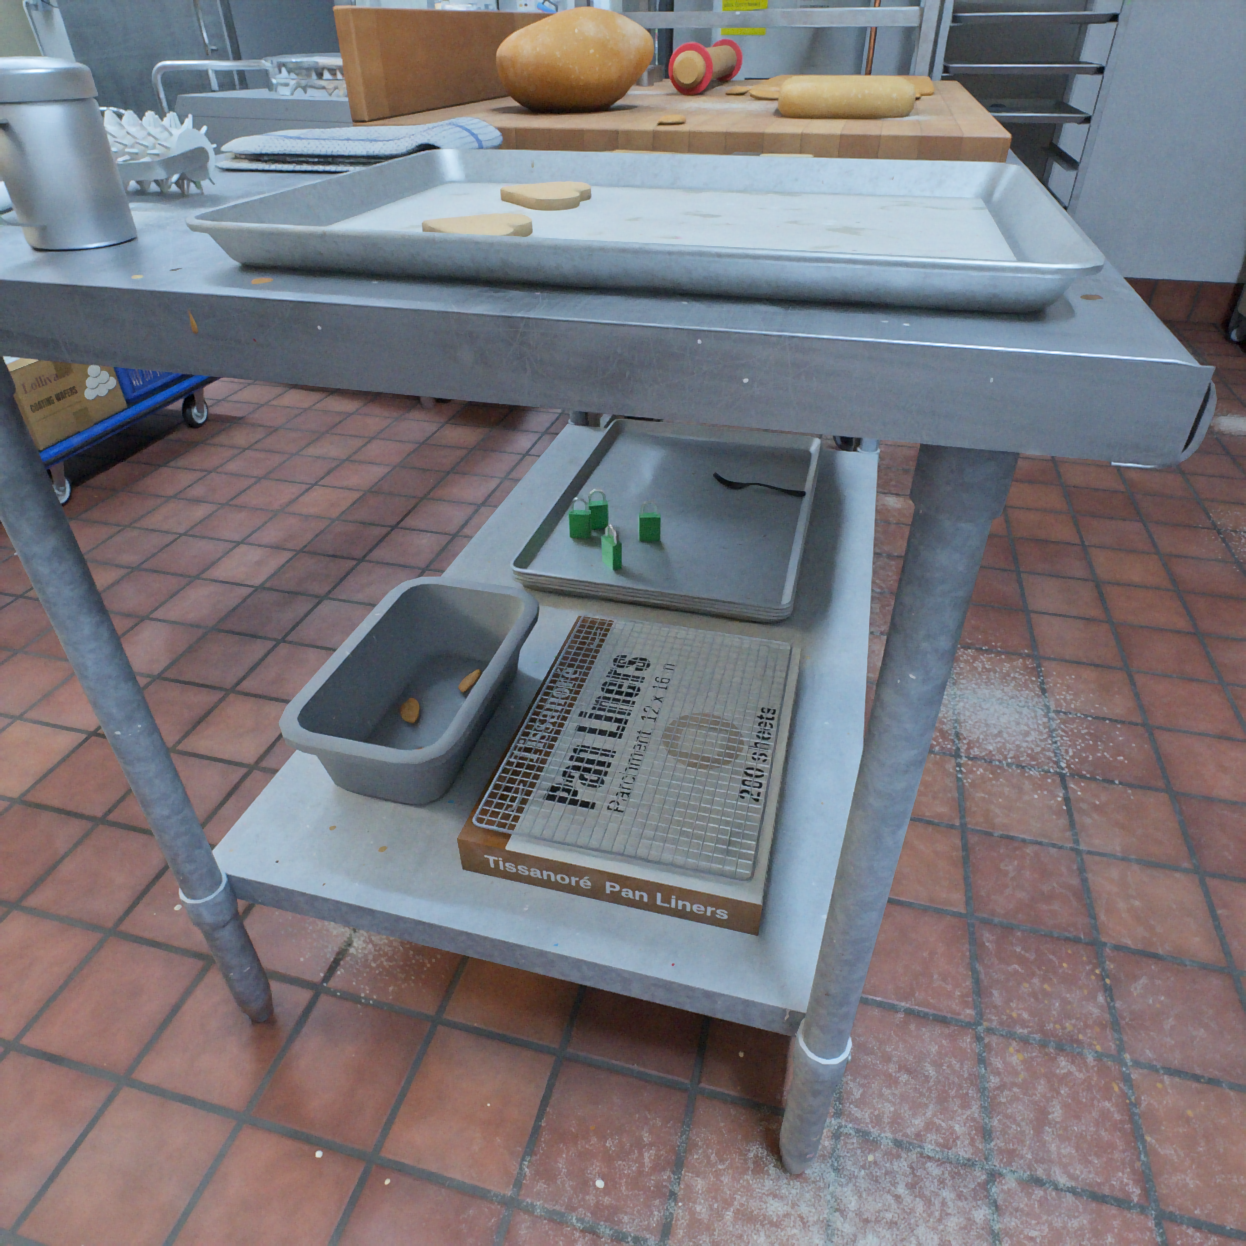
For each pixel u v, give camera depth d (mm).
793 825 975
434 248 419
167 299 426
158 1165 915
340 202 567
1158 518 2091
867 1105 961
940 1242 852
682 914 868
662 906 870
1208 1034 1025
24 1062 1007
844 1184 895
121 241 514
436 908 887
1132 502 2162
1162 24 2980
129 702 749
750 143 811
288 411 2715
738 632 1286
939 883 1208
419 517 2122
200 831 867
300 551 1988
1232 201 3207
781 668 1130
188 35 3074
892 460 2380
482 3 9549
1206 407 331
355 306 402
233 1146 930
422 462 2390
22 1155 924
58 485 2147
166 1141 935
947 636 484
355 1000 1069
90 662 712
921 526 456
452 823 981
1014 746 1436
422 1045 1021
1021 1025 1036
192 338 435
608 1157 918
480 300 403
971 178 608
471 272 426
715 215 556
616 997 1070
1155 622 1729
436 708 1142
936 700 514
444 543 2014
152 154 636
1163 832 1281
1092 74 2561
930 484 437
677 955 840
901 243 482
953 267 358
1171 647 1660
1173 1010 1050
